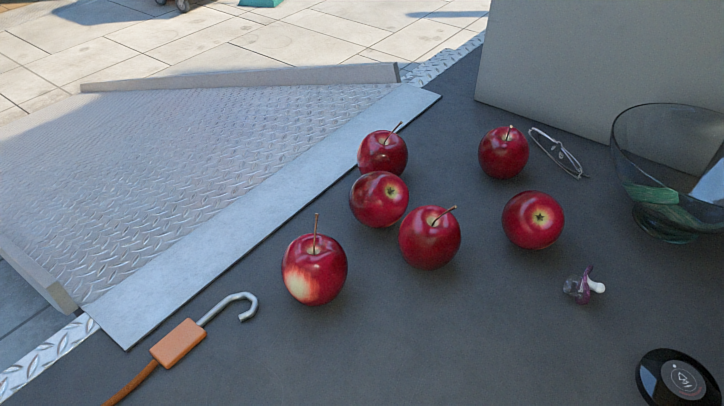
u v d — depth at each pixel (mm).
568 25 701
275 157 757
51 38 2560
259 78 1200
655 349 474
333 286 497
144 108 1370
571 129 793
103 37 2557
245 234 606
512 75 804
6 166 1222
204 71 2231
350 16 2780
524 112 830
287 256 498
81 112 1611
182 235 608
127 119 1303
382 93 898
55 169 1057
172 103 1323
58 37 2569
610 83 711
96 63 2307
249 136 884
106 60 2332
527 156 666
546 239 543
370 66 950
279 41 2497
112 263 592
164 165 870
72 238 693
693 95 648
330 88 1022
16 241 743
